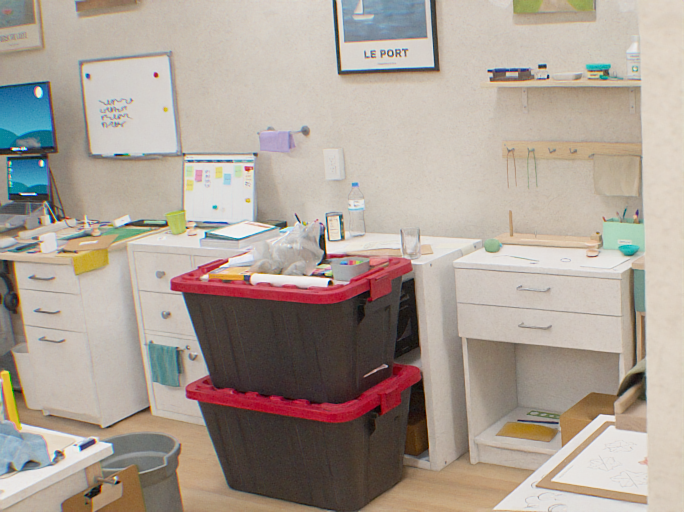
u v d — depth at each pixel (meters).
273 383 3.522
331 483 3.533
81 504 2.176
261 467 3.647
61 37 4.732
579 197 3.838
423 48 3.924
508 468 3.864
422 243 3.920
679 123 0.737
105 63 4.634
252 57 4.281
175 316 4.285
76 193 4.963
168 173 4.659
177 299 4.252
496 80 3.698
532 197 3.919
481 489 3.706
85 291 4.213
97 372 4.312
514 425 3.921
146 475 3.221
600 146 3.732
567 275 3.512
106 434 4.328
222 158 4.399
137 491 2.325
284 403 3.456
